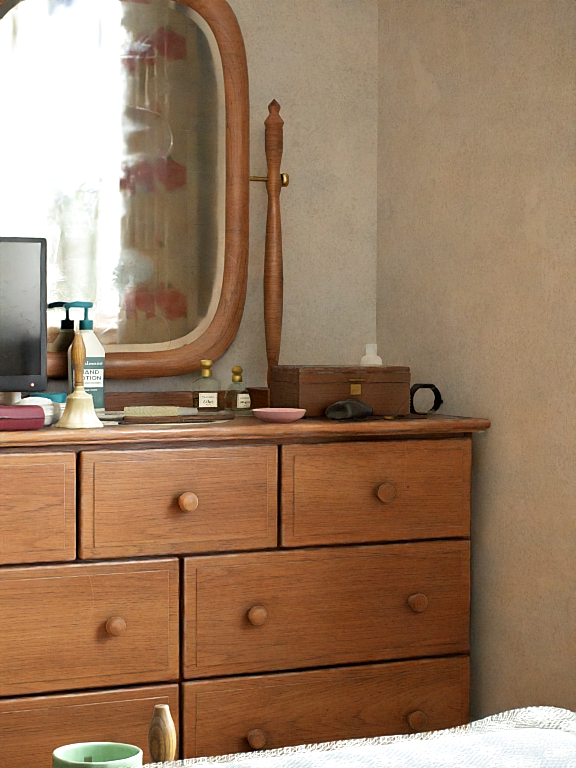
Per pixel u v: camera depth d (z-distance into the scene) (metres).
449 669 3.453
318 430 3.290
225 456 3.229
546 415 3.342
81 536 3.115
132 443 3.172
